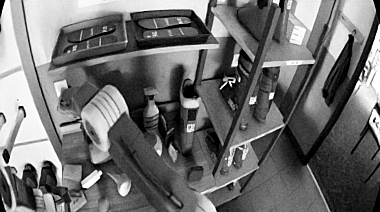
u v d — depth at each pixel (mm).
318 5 1700
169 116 1263
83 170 902
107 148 354
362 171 2315
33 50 644
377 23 907
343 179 2160
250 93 760
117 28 768
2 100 523
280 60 726
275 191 1960
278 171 2138
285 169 2170
